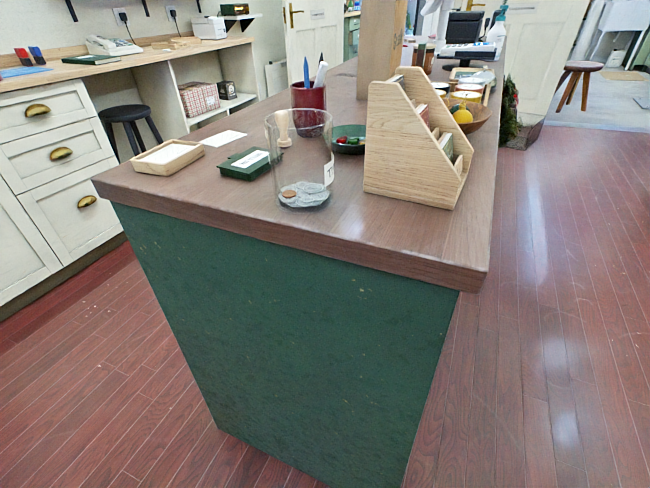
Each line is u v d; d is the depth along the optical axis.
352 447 0.763
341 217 0.439
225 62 2.725
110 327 1.472
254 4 3.014
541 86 3.204
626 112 3.658
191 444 1.080
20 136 1.388
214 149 0.647
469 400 1.169
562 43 2.981
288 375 0.692
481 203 0.458
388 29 0.804
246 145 0.660
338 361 0.584
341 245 0.413
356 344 0.534
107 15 1.925
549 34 2.972
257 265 0.522
